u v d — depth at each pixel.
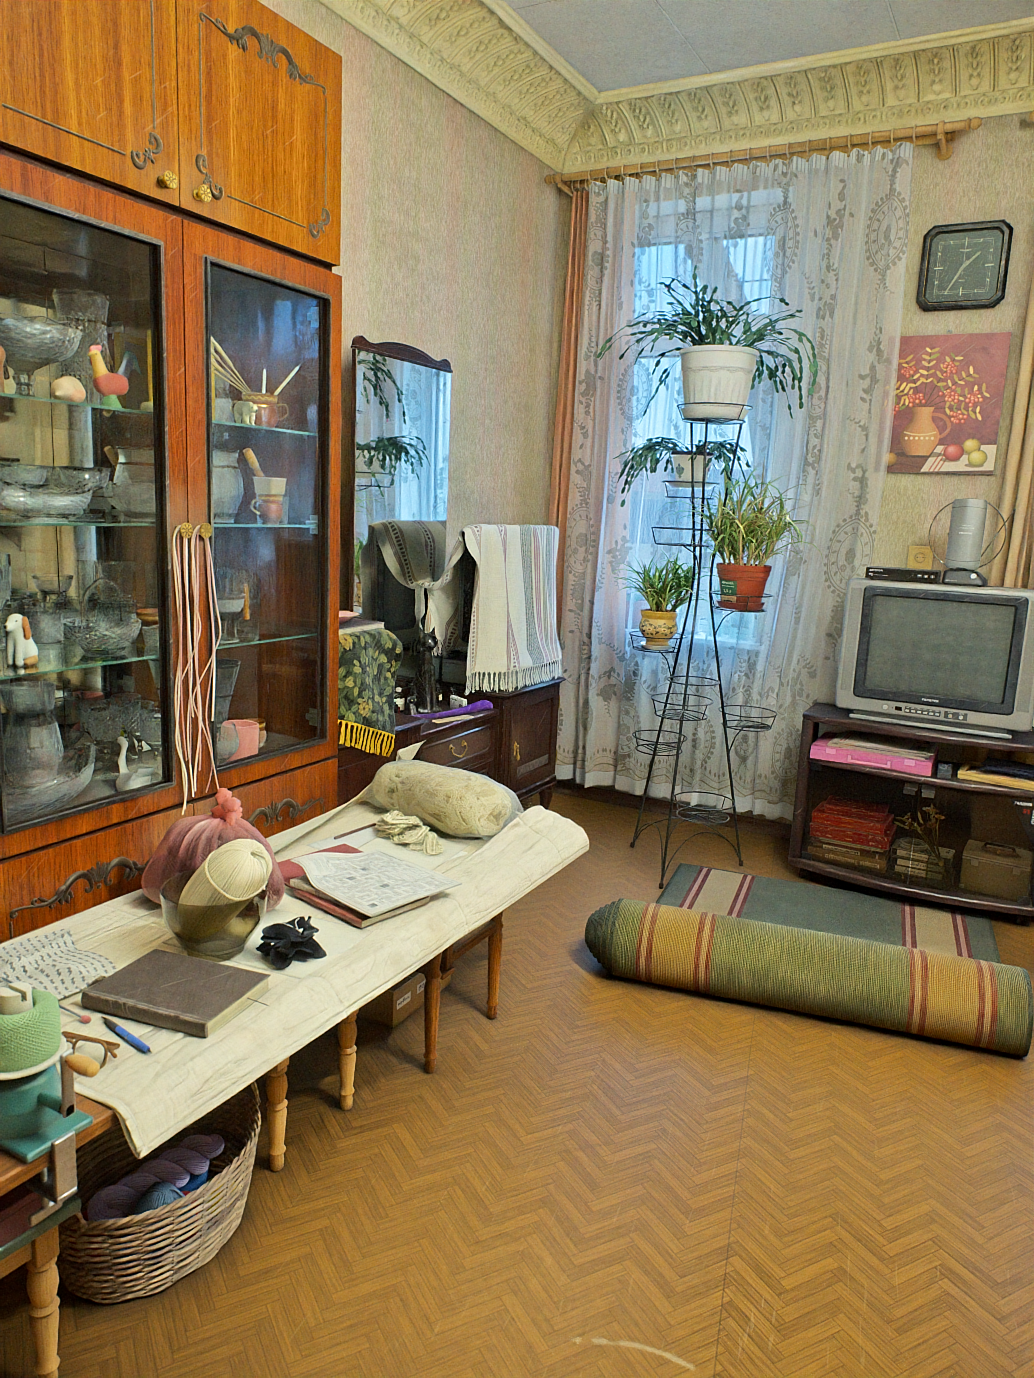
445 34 3.050
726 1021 2.471
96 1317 1.506
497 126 3.517
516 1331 1.515
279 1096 1.813
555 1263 1.655
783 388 3.375
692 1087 2.180
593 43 3.186
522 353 3.903
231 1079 1.340
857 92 3.335
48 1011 1.148
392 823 2.218
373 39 2.888
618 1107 2.095
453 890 1.942
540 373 4.054
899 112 3.338
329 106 2.161
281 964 1.593
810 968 2.455
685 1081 2.202
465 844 2.218
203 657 2.033
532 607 3.567
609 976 2.682
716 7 2.926
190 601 1.983
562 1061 2.260
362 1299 1.562
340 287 2.259
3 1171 1.099
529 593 3.548
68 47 1.610
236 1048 1.373
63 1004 1.457
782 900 3.244
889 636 3.187
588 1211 1.781
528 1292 1.591
